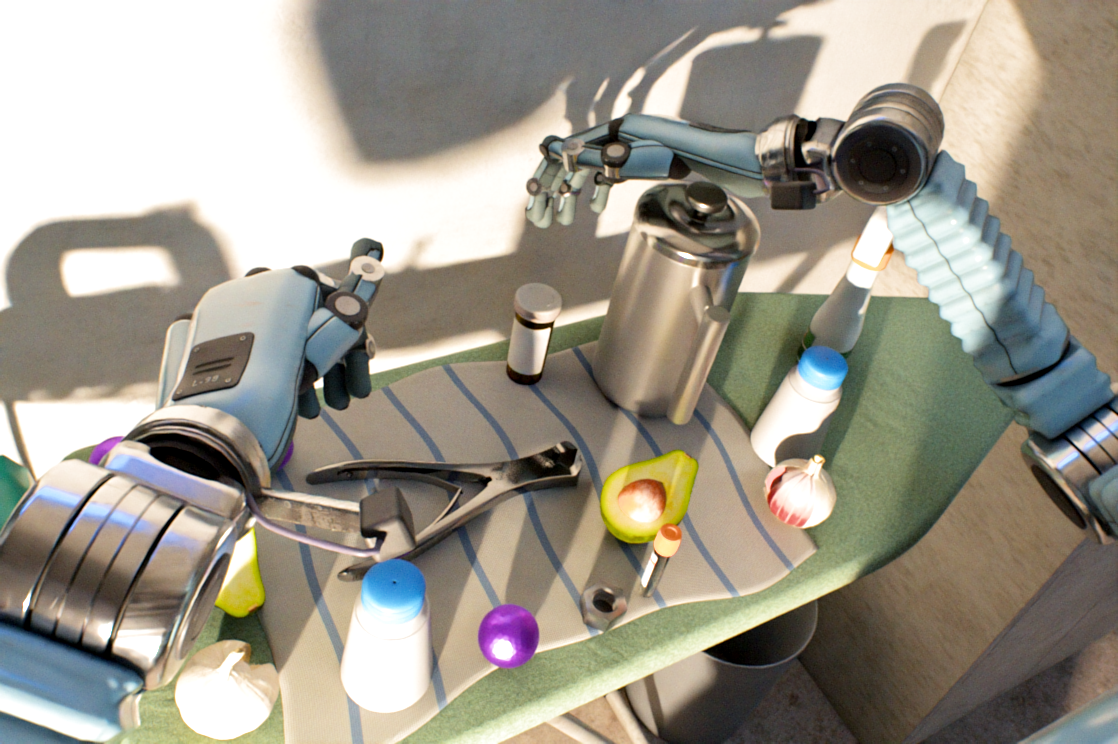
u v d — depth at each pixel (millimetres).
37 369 865
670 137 760
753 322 1026
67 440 935
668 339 833
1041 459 737
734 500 855
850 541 847
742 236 792
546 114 951
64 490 356
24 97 704
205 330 502
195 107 772
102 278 835
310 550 750
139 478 404
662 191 813
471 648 717
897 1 1086
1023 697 1810
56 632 347
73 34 691
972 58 1189
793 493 812
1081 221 1119
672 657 751
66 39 691
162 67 738
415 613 619
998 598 1350
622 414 903
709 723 1553
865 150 686
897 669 1558
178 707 653
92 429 941
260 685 637
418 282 1020
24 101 706
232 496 413
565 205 871
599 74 949
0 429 889
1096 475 714
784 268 1340
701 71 1013
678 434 898
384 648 625
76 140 744
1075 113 1095
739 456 892
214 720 620
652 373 861
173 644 352
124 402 938
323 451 816
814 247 1341
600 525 813
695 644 760
